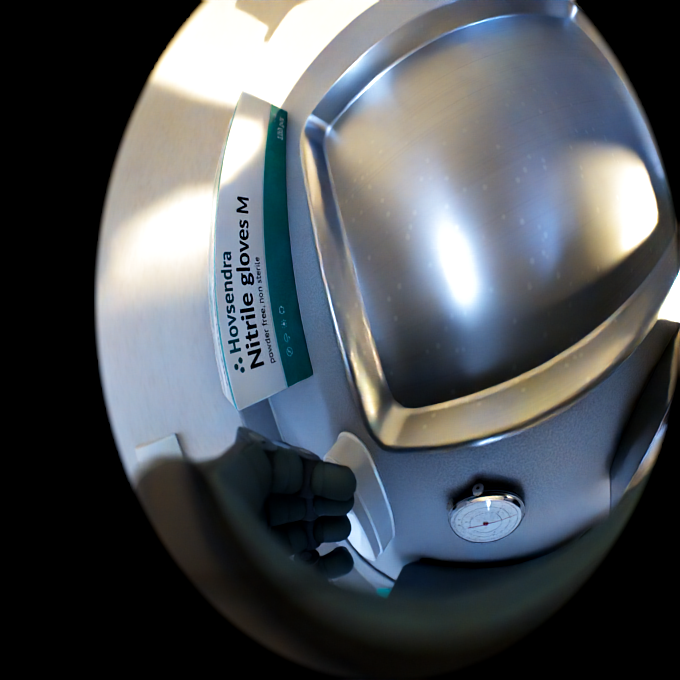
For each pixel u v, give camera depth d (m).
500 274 0.061
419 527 0.091
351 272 0.094
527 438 0.056
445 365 0.075
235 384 0.071
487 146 0.056
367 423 0.079
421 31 0.051
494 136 0.054
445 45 0.053
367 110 0.083
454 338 0.072
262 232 0.105
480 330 0.066
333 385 0.115
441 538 0.082
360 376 0.082
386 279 0.086
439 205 0.070
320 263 0.085
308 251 0.117
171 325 0.089
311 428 0.140
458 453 0.075
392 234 0.082
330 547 0.162
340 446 0.100
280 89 0.307
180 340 0.100
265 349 0.095
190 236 0.125
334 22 0.217
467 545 0.071
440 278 0.073
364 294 0.093
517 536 0.051
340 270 0.090
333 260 0.088
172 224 0.092
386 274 0.086
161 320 0.075
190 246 0.125
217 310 0.070
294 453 0.051
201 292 0.140
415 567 0.080
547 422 0.051
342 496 0.052
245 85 0.191
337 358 0.110
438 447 0.062
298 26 0.179
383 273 0.086
